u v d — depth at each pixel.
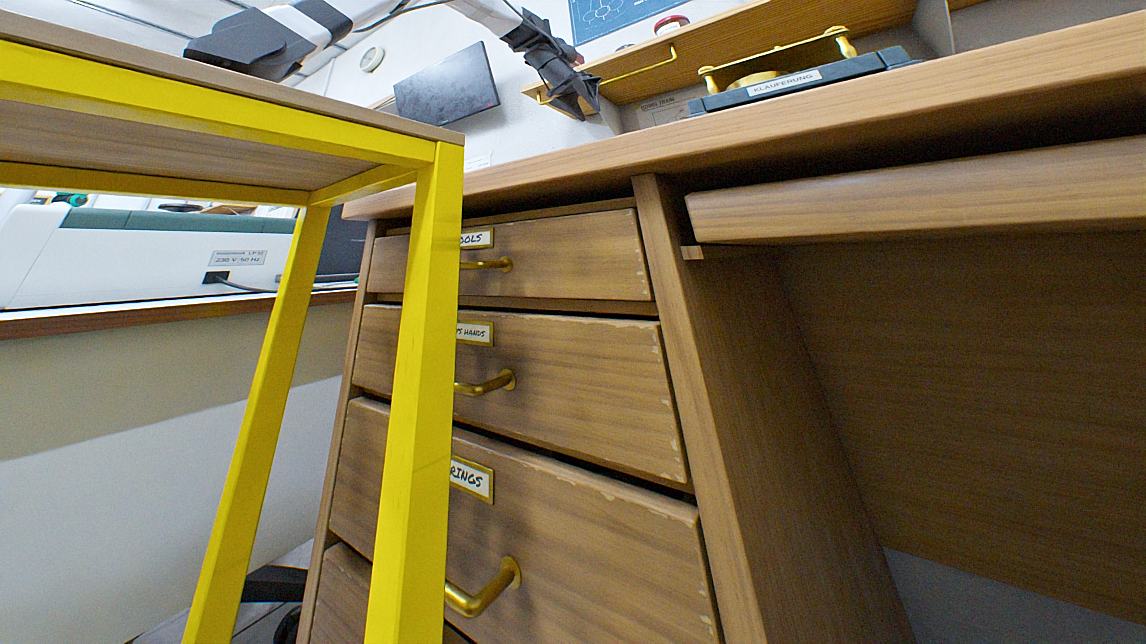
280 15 0.339
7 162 0.287
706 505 0.193
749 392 0.274
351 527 0.326
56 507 0.336
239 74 0.196
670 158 0.248
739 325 0.318
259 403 0.337
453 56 1.366
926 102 0.178
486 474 0.269
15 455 0.330
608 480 0.233
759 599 0.174
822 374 0.566
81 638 0.324
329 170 0.354
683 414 0.214
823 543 0.285
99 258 0.461
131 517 0.365
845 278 0.591
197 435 0.417
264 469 0.324
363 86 2.233
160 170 0.332
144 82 0.167
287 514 0.452
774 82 0.298
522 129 1.241
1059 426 0.432
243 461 0.317
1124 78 0.149
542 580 0.225
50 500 0.335
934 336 0.514
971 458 0.460
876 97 0.191
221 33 0.291
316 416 0.508
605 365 0.249
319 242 0.424
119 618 0.341
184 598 0.372
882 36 0.721
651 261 0.257
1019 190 0.168
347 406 0.391
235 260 0.560
